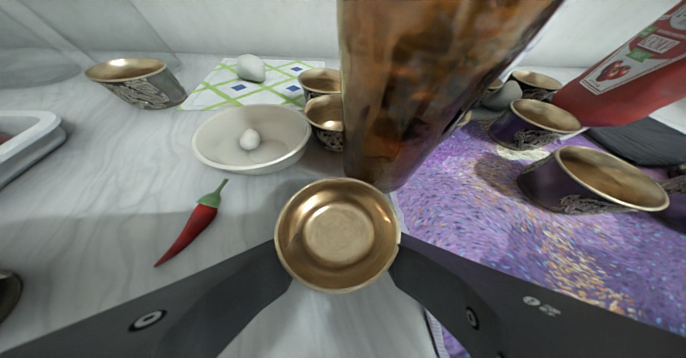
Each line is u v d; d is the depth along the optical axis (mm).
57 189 118
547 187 124
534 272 105
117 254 97
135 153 143
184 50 280
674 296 102
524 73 236
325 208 119
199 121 174
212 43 275
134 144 149
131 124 164
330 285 65
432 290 59
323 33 278
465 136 188
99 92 194
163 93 171
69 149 140
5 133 140
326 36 282
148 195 120
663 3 288
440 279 55
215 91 211
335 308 88
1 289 78
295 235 90
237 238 106
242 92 214
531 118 184
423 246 71
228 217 114
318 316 86
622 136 205
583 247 117
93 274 90
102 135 153
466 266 54
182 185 127
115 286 88
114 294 86
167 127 165
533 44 203
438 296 56
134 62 175
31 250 95
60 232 101
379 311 89
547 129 143
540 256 111
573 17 293
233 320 51
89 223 106
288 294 91
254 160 140
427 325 87
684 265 115
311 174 142
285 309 87
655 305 98
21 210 108
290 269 66
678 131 225
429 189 139
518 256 110
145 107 175
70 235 101
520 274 104
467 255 108
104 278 89
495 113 228
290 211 86
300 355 77
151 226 107
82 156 137
